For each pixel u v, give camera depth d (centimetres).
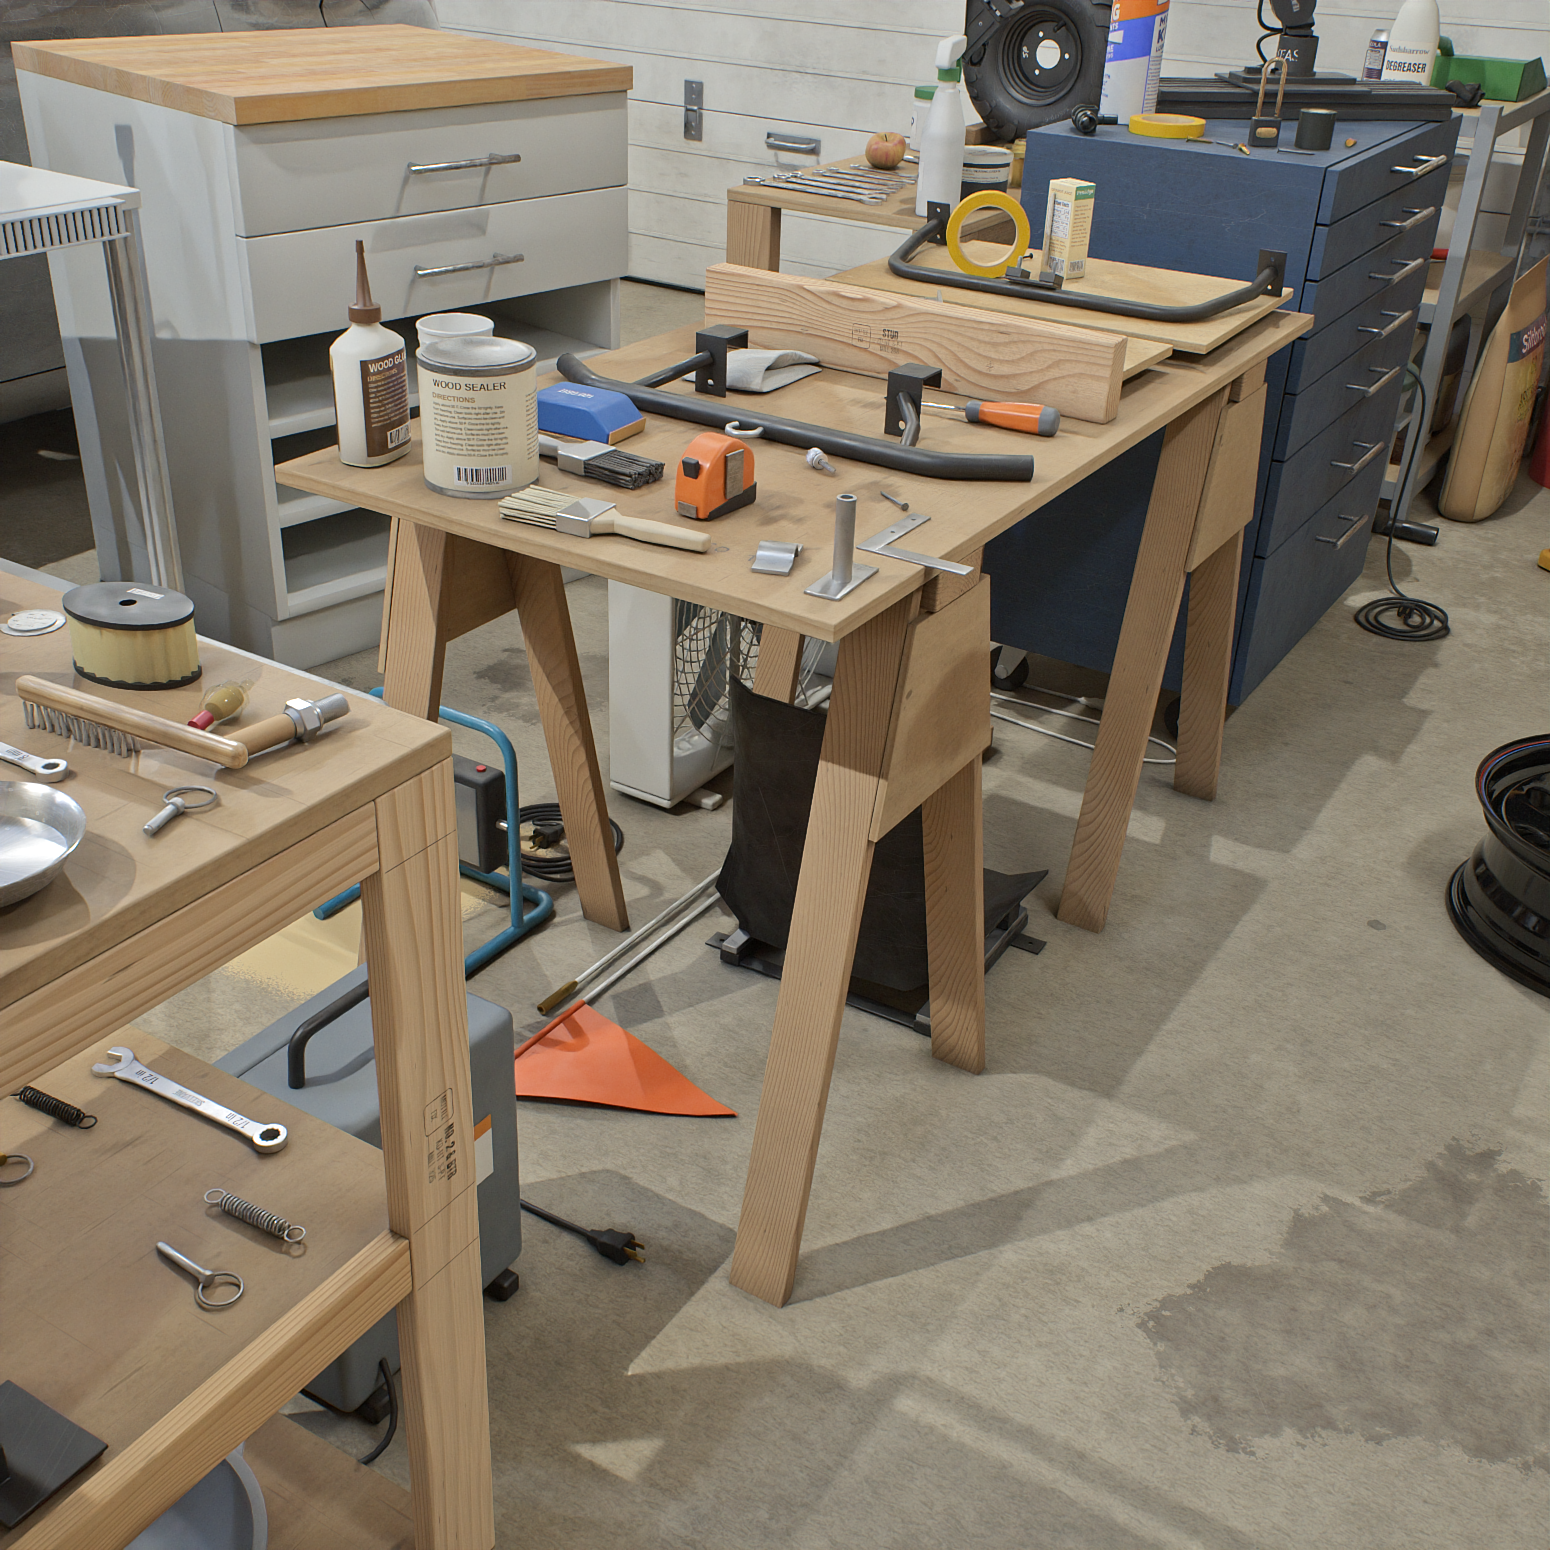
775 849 213.2
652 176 537.0
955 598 159.1
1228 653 254.0
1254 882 251.0
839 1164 194.7
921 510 163.5
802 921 166.0
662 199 538.2
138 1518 96.0
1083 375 188.1
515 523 156.4
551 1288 176.8
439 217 281.8
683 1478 157.5
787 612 141.5
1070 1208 190.0
